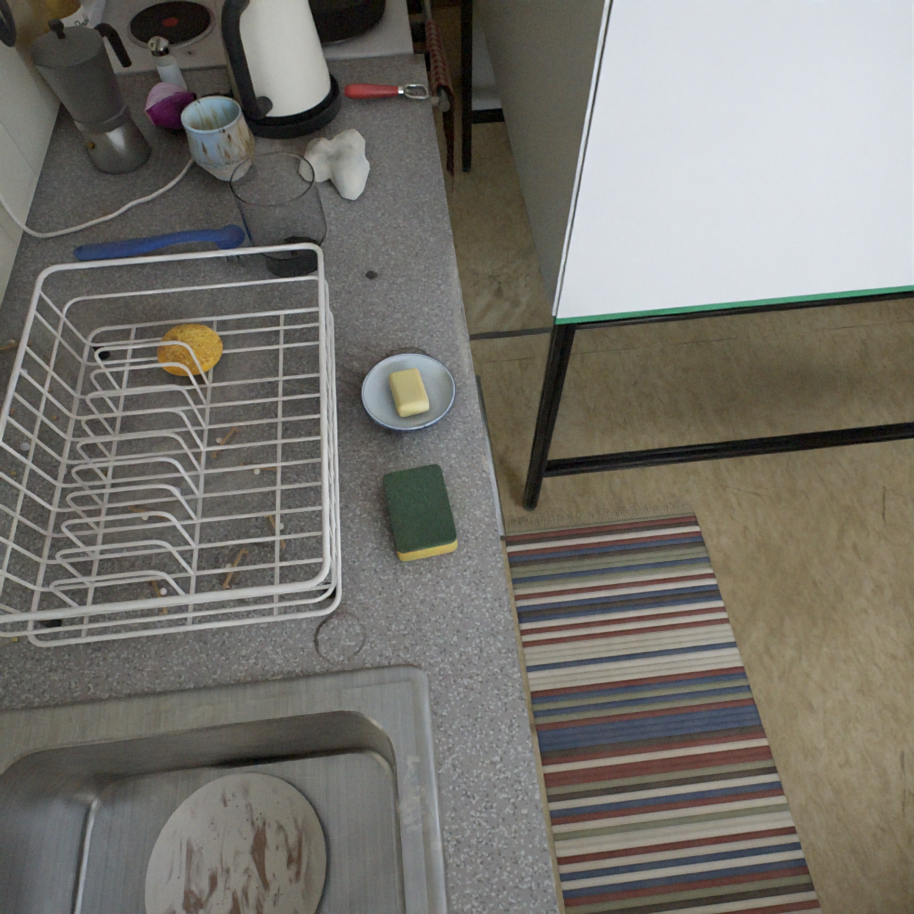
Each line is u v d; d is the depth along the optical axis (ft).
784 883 4.336
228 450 2.545
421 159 3.377
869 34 2.311
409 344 2.790
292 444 2.555
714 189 2.825
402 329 2.831
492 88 8.070
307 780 2.485
